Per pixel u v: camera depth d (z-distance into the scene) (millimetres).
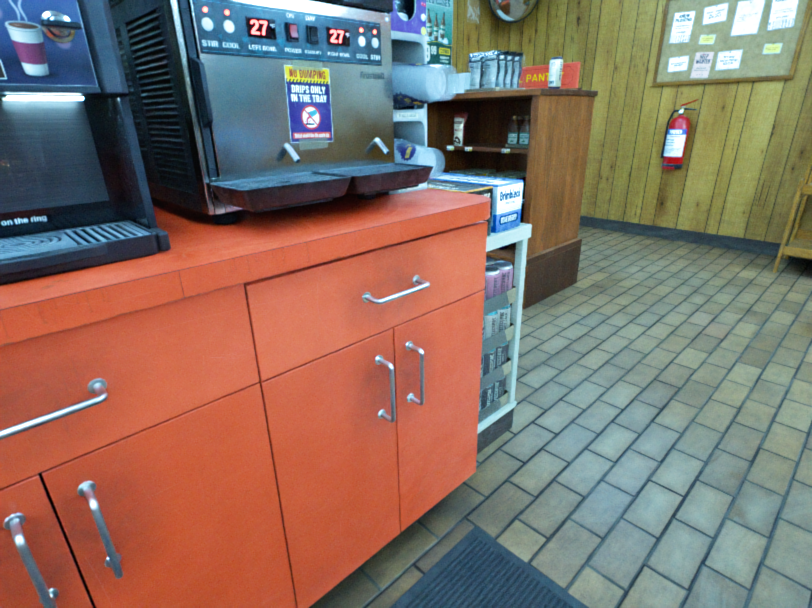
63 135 641
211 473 713
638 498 1346
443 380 1082
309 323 768
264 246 673
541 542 1214
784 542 1201
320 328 787
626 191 4168
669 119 3678
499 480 1421
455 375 1112
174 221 849
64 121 638
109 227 694
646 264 3380
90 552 616
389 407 970
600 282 3044
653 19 3661
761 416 1692
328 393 839
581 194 2827
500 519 1285
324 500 906
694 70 3550
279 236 728
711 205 3728
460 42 4198
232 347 682
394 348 935
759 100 3336
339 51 849
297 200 741
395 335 924
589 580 1113
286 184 712
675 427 1643
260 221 835
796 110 3210
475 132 3248
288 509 845
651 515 1288
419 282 912
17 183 621
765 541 1205
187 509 701
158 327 601
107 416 586
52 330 504
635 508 1312
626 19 3794
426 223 872
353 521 986
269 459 785
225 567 780
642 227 4152
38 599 586
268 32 750
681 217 3908
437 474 1172
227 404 701
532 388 1891
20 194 626
